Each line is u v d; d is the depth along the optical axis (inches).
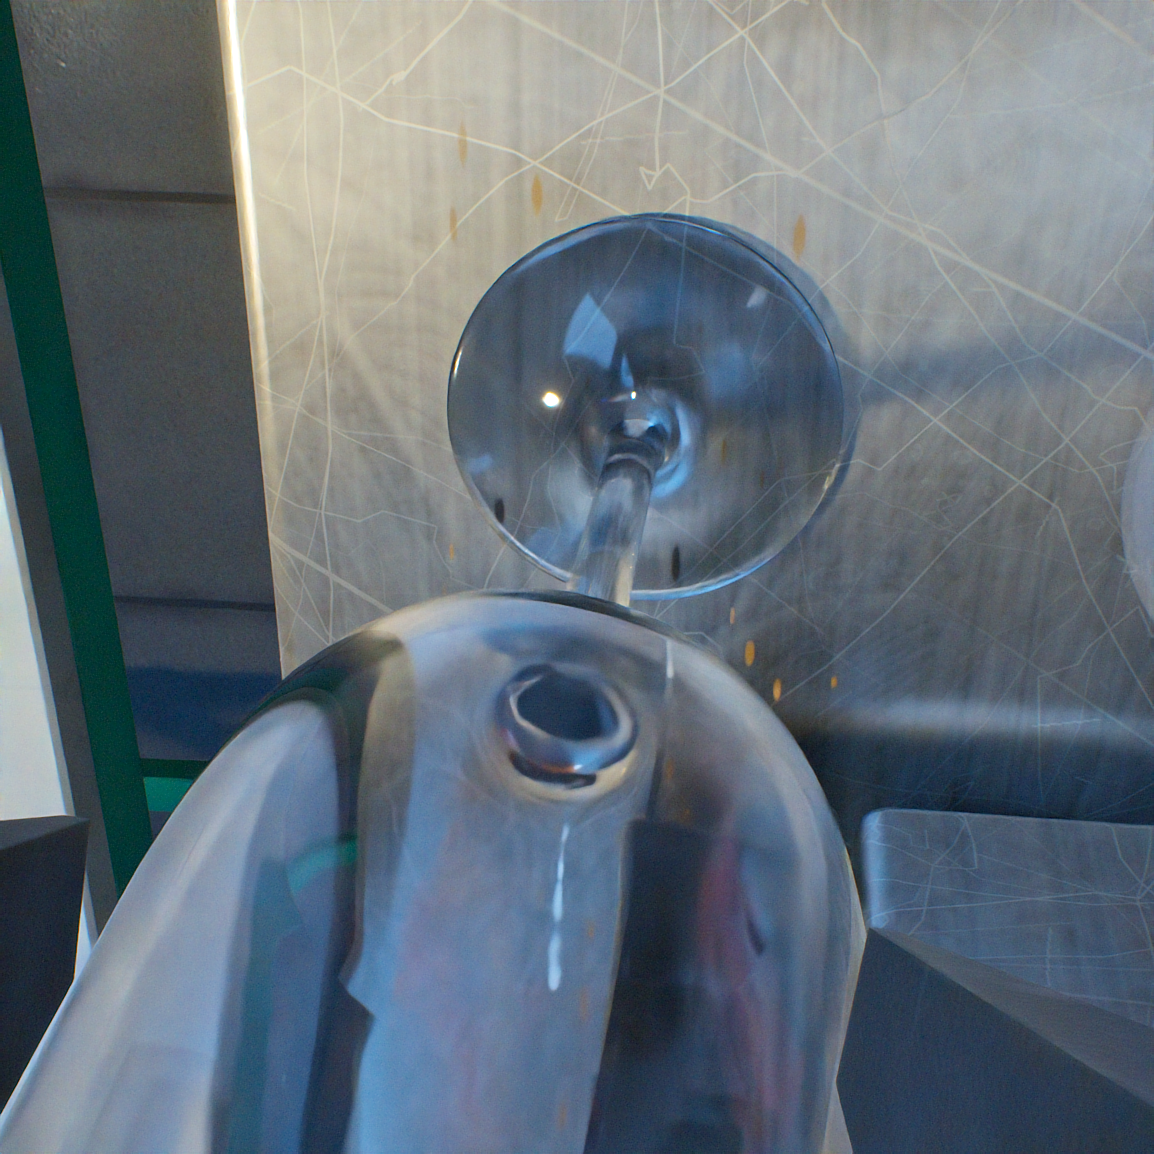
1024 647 10.57
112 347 48.66
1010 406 9.87
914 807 11.21
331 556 10.92
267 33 9.46
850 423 10.05
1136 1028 3.33
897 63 9.10
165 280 47.51
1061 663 10.59
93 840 15.34
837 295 9.71
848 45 9.09
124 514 51.13
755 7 9.06
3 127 13.28
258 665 52.98
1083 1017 3.36
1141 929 9.46
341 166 9.75
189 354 48.44
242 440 49.46
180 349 48.41
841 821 11.34
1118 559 10.22
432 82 9.46
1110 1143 2.85
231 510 50.58
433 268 9.95
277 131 9.70
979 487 10.13
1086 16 8.88
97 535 15.30
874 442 10.08
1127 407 9.79
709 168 9.47
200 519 50.86
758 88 9.25
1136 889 9.78
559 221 9.72
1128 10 8.84
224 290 47.41
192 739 54.62
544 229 9.75
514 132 9.53
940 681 10.76
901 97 9.17
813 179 9.43
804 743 11.10
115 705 15.86
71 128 45.89
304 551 10.93
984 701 10.78
